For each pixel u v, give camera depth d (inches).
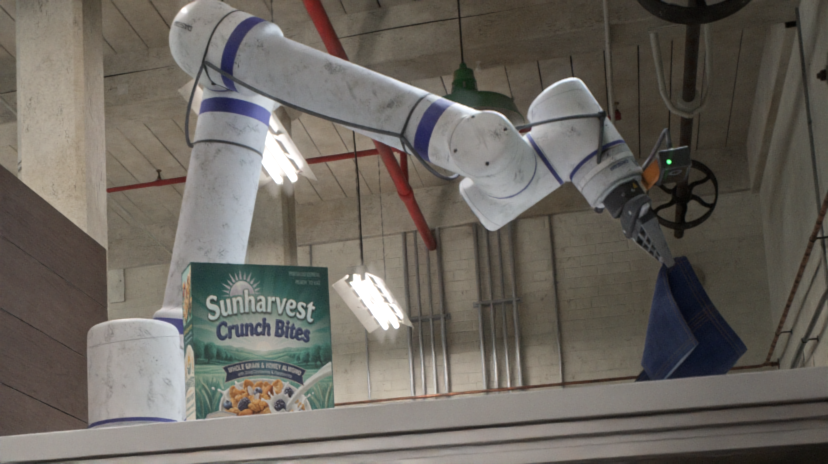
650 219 86.95
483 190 89.50
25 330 113.28
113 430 62.22
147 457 61.98
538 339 388.37
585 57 321.90
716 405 54.93
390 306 362.40
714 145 376.43
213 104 101.14
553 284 388.40
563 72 329.49
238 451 60.80
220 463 61.19
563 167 89.70
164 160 377.34
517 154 85.71
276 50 93.53
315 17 261.10
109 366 93.73
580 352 384.27
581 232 388.78
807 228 290.23
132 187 382.19
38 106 186.98
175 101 311.34
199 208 100.57
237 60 94.31
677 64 326.75
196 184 101.03
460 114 86.97
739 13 276.69
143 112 316.74
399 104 88.66
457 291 397.46
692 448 55.33
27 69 188.32
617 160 87.89
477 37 288.69
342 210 409.17
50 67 187.25
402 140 88.64
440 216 399.67
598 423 56.53
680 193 328.09
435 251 401.11
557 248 390.25
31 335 114.35
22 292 113.30
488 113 85.41
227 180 100.35
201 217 100.42
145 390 93.13
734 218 376.39
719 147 377.96
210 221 100.23
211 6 96.30
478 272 394.36
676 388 55.46
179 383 95.42
